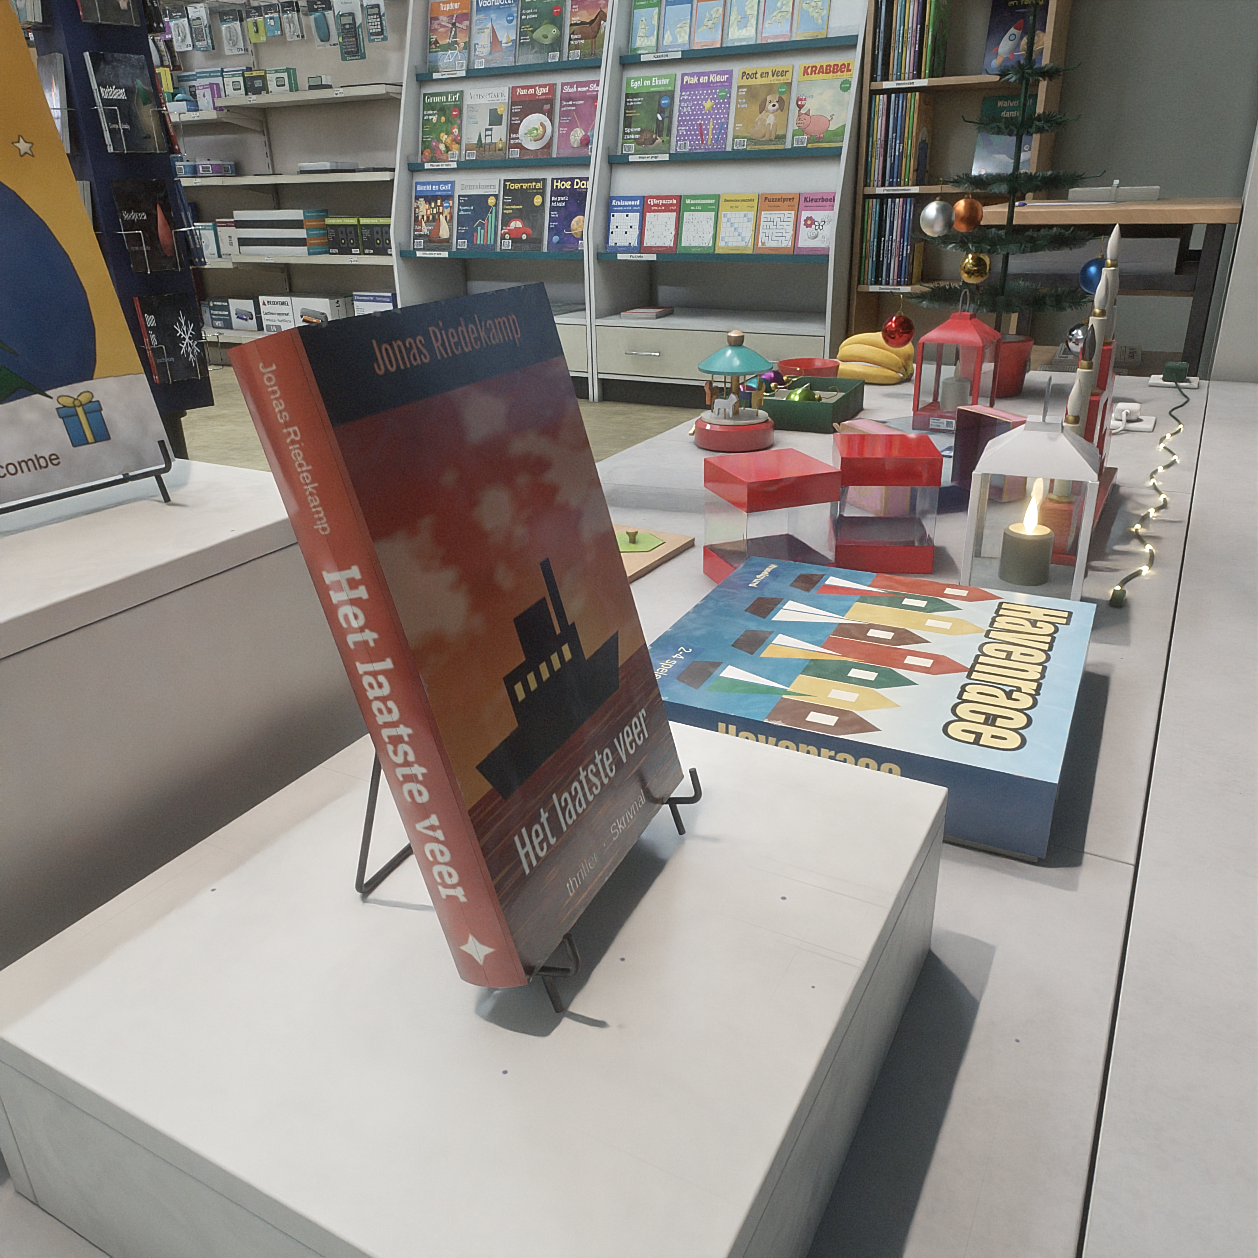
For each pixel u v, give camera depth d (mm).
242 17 4732
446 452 351
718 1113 333
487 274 4849
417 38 4365
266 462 3415
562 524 411
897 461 1019
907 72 3438
